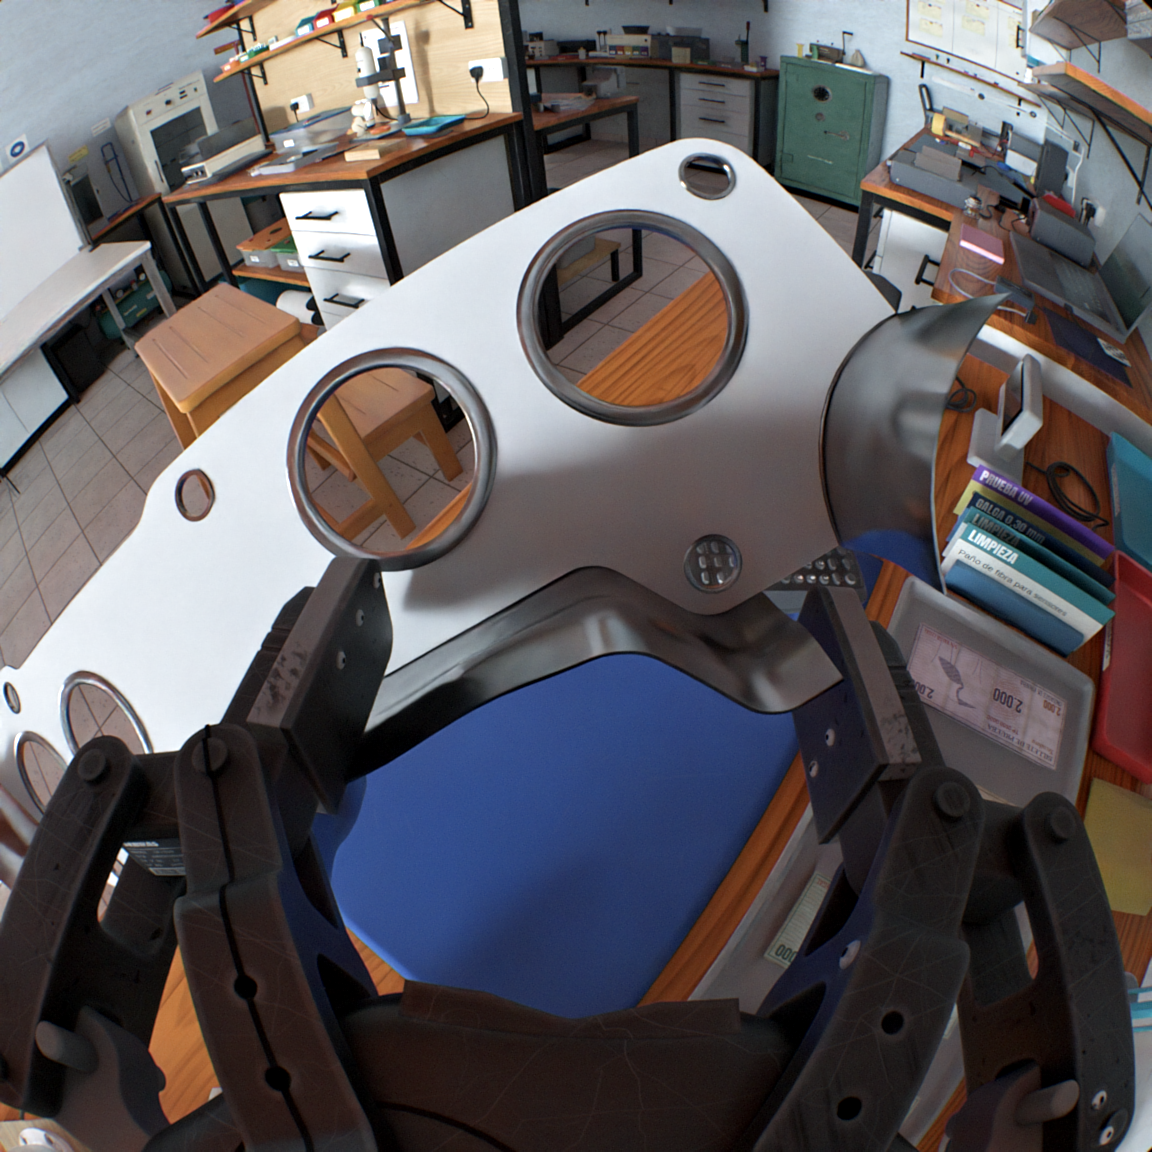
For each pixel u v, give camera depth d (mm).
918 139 1474
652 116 3366
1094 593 330
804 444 102
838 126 2311
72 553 1635
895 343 85
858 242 1158
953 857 51
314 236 1322
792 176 2751
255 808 55
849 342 98
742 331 97
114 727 1229
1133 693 329
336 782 79
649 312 2042
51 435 2198
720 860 321
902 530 82
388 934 306
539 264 95
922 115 2241
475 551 108
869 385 87
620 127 3579
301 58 1346
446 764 370
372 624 94
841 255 94
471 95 1266
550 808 350
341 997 56
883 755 64
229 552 108
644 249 2381
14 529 1794
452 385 100
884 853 54
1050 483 470
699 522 106
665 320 645
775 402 101
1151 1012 106
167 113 1838
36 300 1469
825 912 65
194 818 52
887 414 80
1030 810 54
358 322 98
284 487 105
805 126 2431
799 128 2463
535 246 95
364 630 91
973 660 367
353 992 56
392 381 1375
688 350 607
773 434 102
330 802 76
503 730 382
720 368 99
